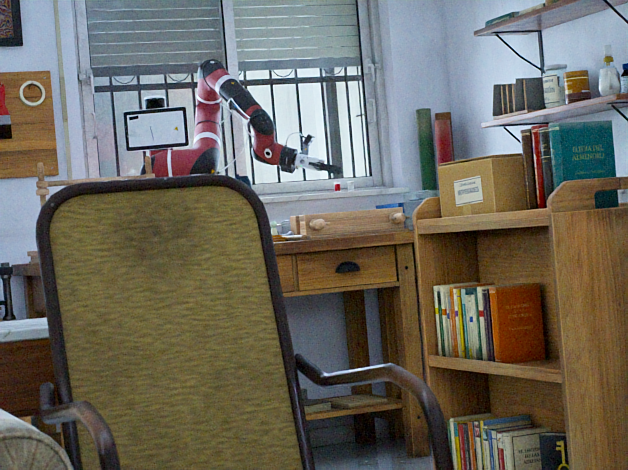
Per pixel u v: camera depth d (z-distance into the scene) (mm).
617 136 5213
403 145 6339
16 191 5733
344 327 6212
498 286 3925
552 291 3909
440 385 4243
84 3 5961
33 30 5778
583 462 3513
